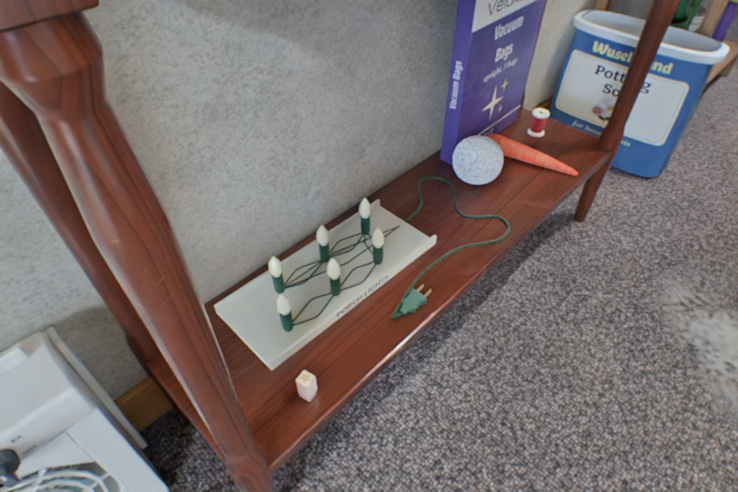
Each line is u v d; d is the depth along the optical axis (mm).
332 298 639
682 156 1190
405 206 776
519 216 758
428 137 903
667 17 718
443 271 677
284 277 665
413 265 685
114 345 606
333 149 723
